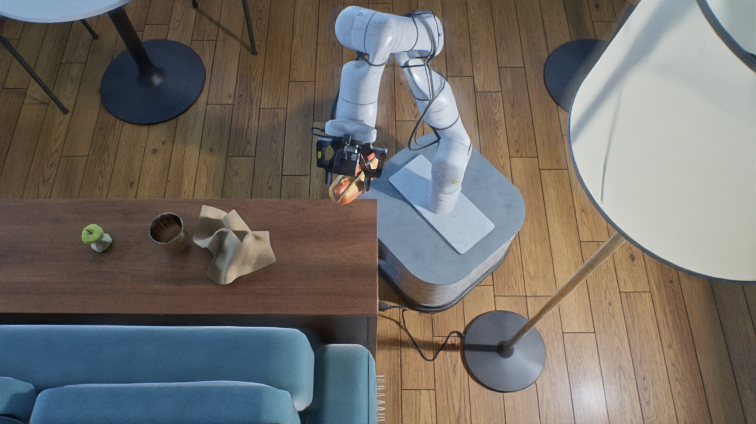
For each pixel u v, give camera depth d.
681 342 1.946
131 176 2.237
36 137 2.317
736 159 0.531
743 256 0.627
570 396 1.875
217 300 1.276
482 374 1.890
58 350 1.165
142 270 1.307
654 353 1.931
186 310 1.267
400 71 2.442
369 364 1.340
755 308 1.994
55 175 2.242
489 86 2.406
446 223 1.802
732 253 0.628
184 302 1.275
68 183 2.226
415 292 1.877
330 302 1.272
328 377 1.315
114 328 1.199
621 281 2.040
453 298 1.943
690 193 0.593
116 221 1.360
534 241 2.107
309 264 1.310
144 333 1.182
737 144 0.520
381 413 1.857
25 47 2.518
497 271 2.060
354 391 1.302
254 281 1.294
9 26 2.571
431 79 1.275
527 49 2.488
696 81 0.524
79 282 1.296
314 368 1.337
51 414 1.068
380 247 1.931
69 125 2.341
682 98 0.544
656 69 0.568
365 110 1.012
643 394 1.875
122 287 1.290
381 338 1.961
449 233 1.788
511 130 2.313
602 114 0.673
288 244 1.332
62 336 1.178
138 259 1.319
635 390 1.880
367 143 1.075
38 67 2.470
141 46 2.224
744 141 0.514
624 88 0.625
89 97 2.399
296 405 1.216
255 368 1.147
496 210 1.831
